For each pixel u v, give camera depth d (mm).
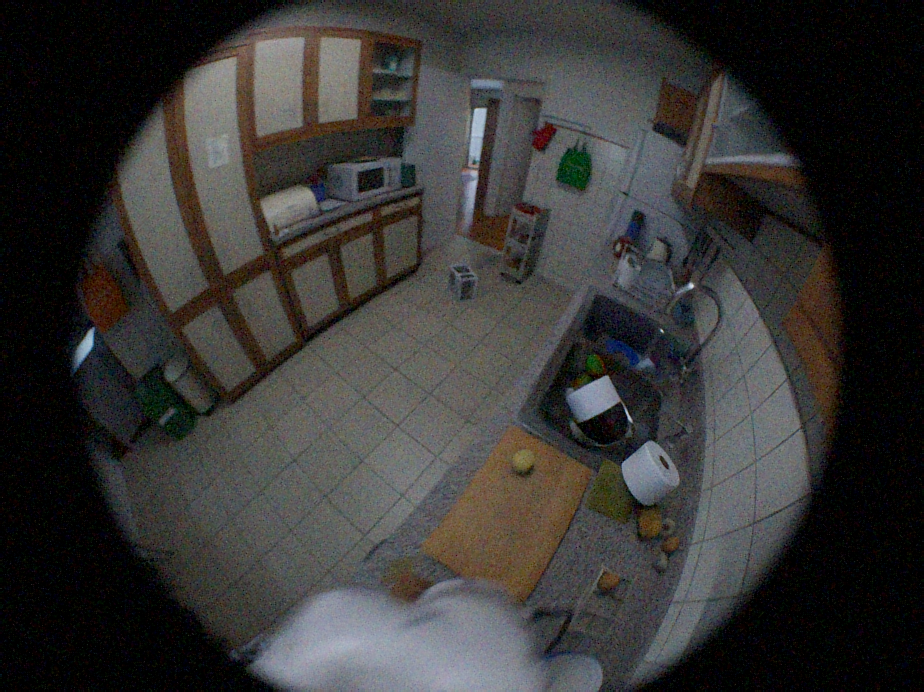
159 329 973
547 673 207
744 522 220
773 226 382
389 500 1217
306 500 1130
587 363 807
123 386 805
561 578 371
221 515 910
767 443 268
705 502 381
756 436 316
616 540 419
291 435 1368
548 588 358
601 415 742
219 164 685
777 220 355
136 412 933
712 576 203
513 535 424
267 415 1421
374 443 1427
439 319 2179
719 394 557
